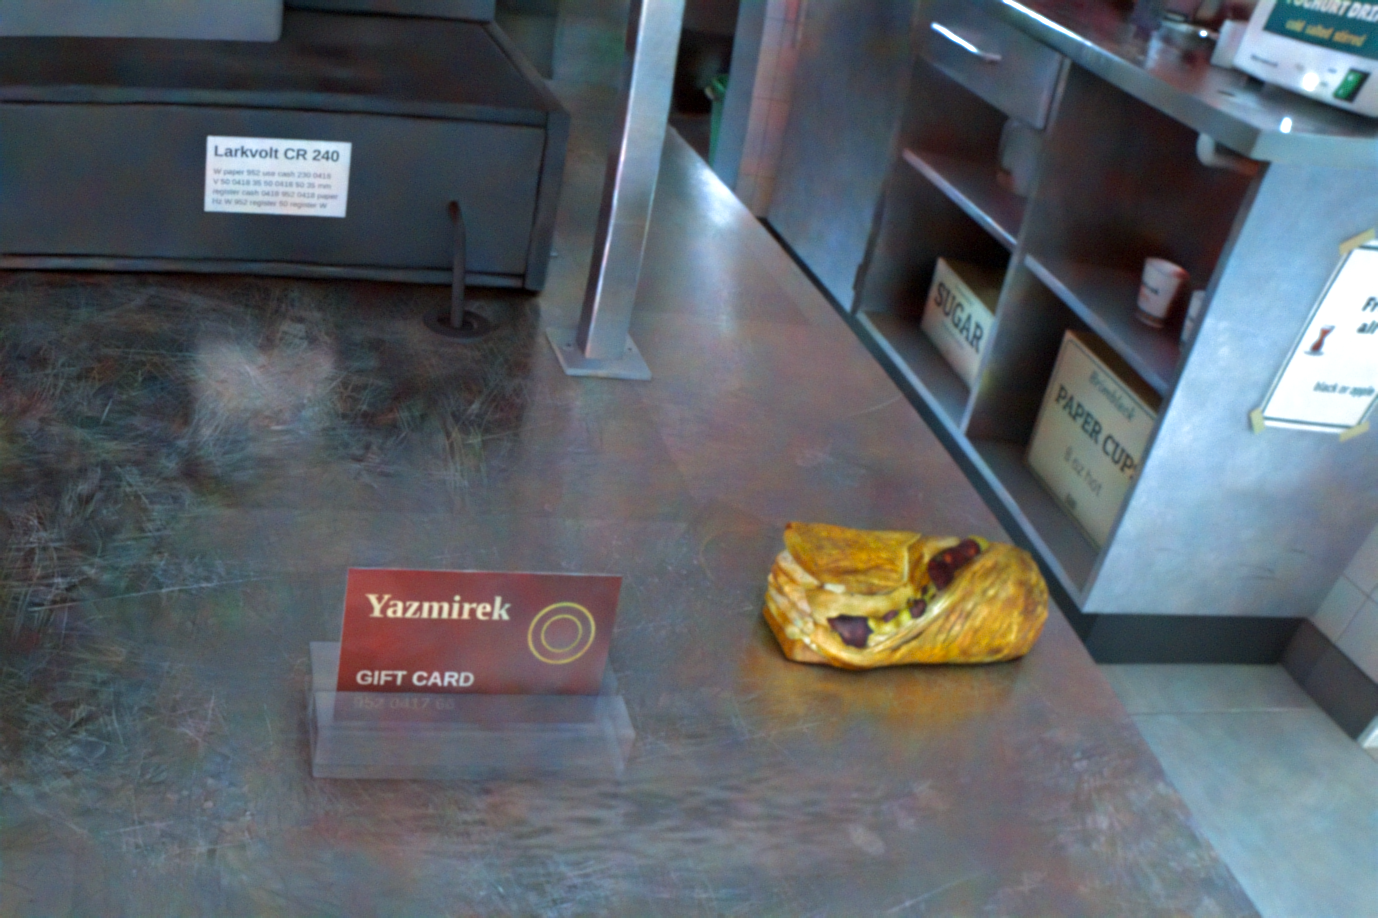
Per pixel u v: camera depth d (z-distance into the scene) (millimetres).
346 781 422
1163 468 1628
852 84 2481
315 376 627
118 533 524
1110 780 416
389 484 556
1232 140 1364
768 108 2869
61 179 672
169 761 428
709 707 451
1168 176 1834
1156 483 1644
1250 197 1381
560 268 739
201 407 601
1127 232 1903
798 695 456
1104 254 1932
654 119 570
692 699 454
